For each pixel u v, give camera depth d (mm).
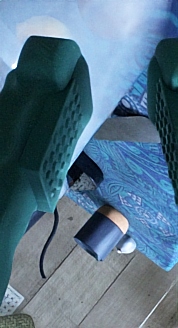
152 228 1048
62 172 133
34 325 2410
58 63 122
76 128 137
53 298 2465
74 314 2446
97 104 717
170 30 465
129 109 663
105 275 2527
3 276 113
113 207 1116
